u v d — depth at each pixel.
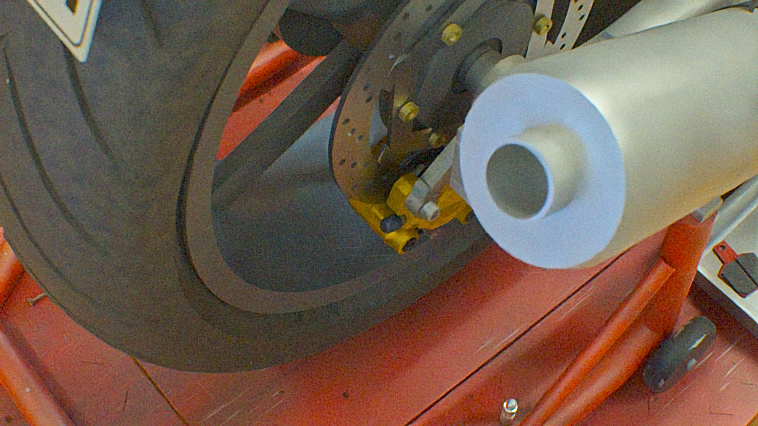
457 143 0.715
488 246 1.104
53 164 0.591
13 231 0.663
